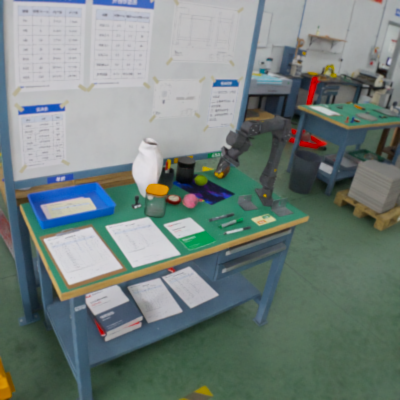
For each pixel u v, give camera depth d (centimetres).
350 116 406.9
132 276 139.0
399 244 336.5
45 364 182.7
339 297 261.0
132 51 169.9
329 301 256.1
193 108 205.9
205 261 182.1
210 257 177.8
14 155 160.0
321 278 278.0
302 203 383.5
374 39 747.5
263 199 202.0
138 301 207.6
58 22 144.8
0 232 267.8
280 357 208.5
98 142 181.9
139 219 170.2
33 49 144.2
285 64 607.7
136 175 179.4
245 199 197.1
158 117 195.5
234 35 198.5
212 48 194.5
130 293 213.1
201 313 207.0
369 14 700.7
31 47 143.4
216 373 194.0
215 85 207.2
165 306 207.2
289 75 618.3
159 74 183.9
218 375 193.1
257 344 215.2
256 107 638.7
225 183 215.4
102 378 181.5
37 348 190.4
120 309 191.9
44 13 139.9
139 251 149.6
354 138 398.8
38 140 163.5
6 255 251.4
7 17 132.6
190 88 198.5
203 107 209.6
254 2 195.5
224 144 232.5
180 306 209.6
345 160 463.8
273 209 194.8
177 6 171.7
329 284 272.8
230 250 173.0
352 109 442.8
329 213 372.2
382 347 222.4
